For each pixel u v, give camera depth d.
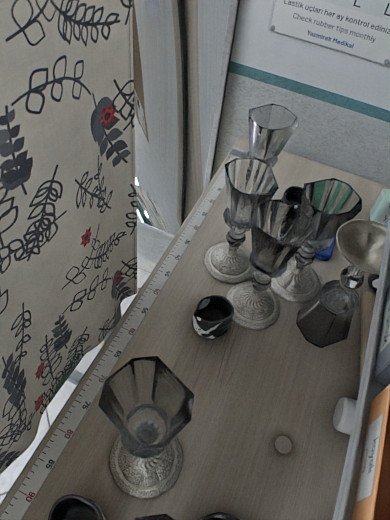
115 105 0.529
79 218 0.542
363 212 1.055
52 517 0.536
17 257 0.483
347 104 1.052
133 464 0.610
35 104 0.391
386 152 1.097
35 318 0.580
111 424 0.666
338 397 0.735
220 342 0.779
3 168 0.396
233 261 0.873
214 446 0.661
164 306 0.816
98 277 0.674
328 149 1.158
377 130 1.066
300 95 1.085
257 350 0.777
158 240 1.744
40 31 0.354
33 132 0.406
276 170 1.128
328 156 1.172
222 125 1.240
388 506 0.344
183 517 0.593
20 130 0.390
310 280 0.870
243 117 1.194
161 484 0.609
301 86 1.067
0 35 0.323
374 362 0.436
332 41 0.956
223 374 0.740
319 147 1.164
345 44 0.949
